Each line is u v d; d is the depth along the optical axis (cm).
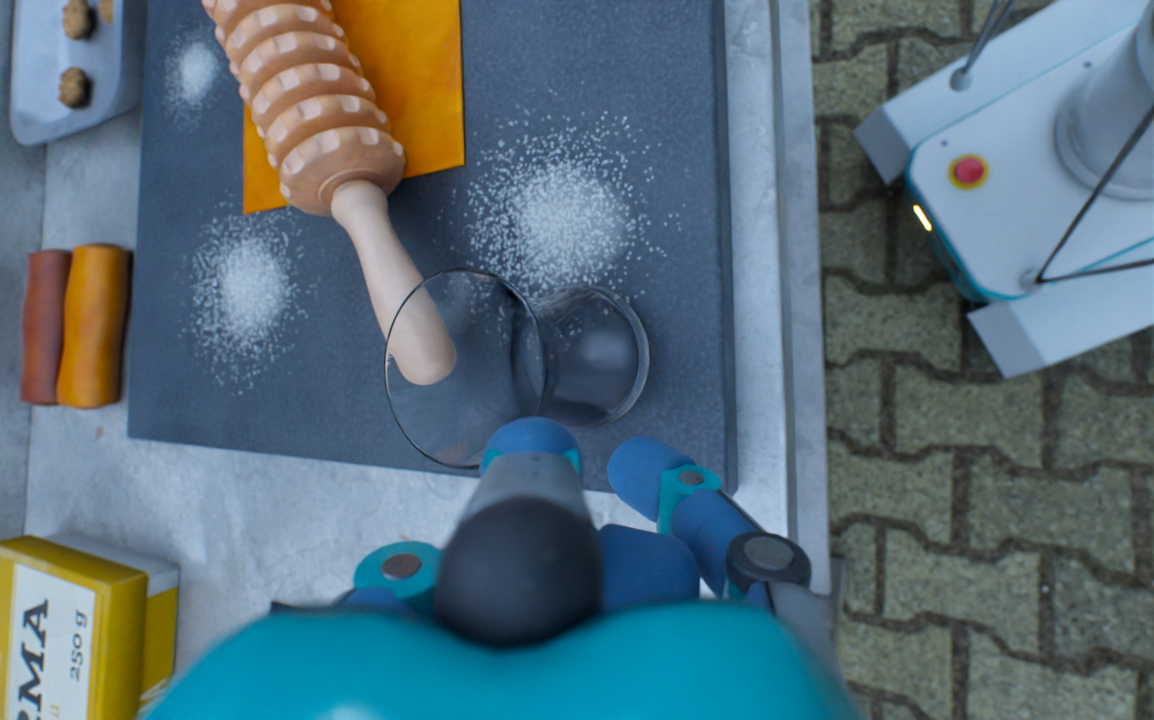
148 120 41.7
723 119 25.6
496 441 9.6
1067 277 62.3
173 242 39.6
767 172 25.9
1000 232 73.9
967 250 75.2
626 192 26.0
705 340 24.2
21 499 49.6
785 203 27.8
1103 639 86.2
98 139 48.8
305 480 36.4
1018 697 89.9
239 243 36.7
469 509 6.0
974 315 86.9
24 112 48.9
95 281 43.1
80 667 37.4
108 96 42.9
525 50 28.7
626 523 27.6
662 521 13.0
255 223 36.2
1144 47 47.7
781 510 24.9
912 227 99.9
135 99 45.5
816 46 108.2
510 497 5.5
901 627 97.2
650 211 25.5
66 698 37.8
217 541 39.5
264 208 35.7
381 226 27.1
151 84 41.8
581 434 26.2
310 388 33.3
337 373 32.5
